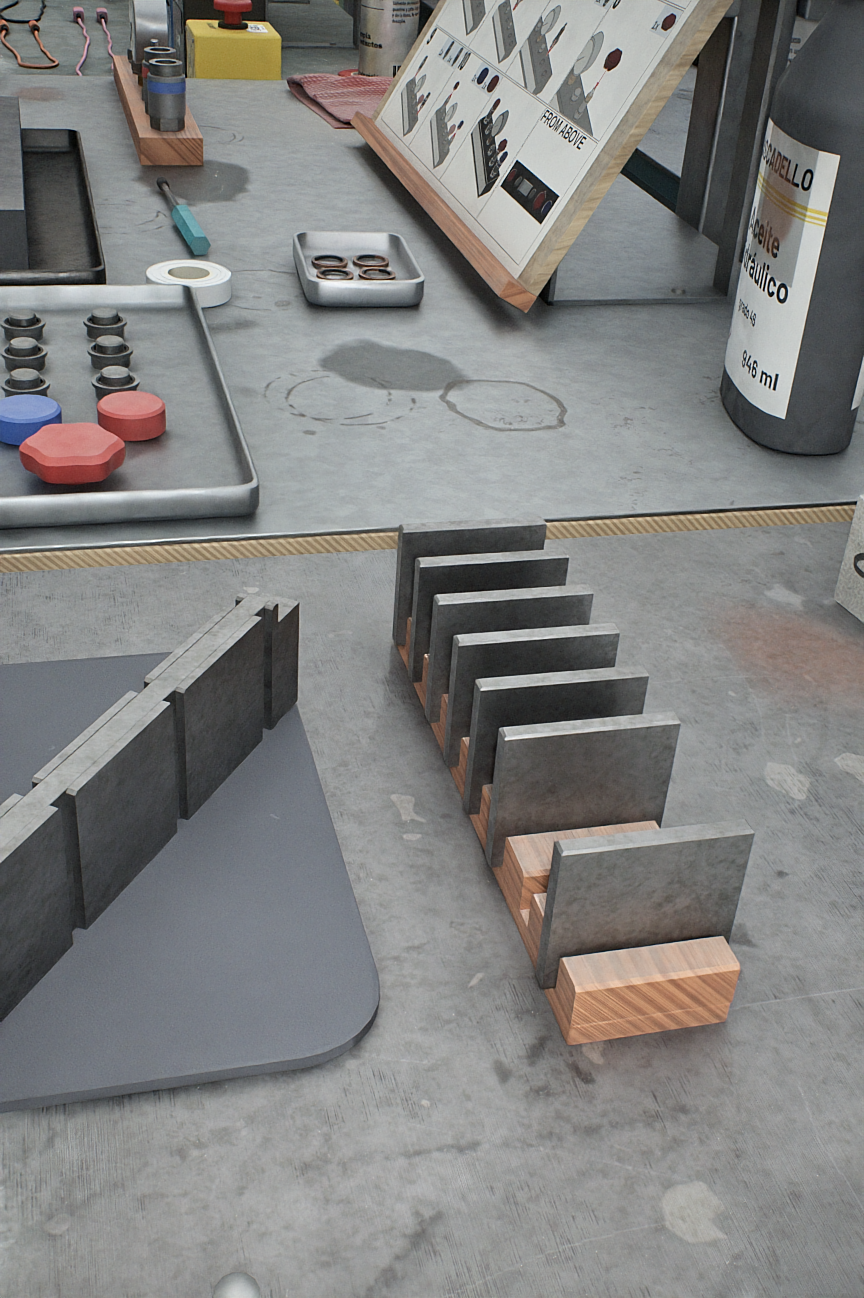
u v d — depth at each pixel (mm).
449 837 468
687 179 1111
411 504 670
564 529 674
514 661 468
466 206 1009
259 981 402
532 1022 402
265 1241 338
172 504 634
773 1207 355
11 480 657
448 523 530
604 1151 366
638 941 400
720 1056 396
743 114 912
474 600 484
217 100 1369
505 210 952
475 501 678
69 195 1053
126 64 1375
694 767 509
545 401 788
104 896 419
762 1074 392
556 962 397
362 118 1230
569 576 622
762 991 418
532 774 427
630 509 682
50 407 694
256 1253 335
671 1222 350
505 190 964
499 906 441
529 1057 391
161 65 1131
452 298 925
